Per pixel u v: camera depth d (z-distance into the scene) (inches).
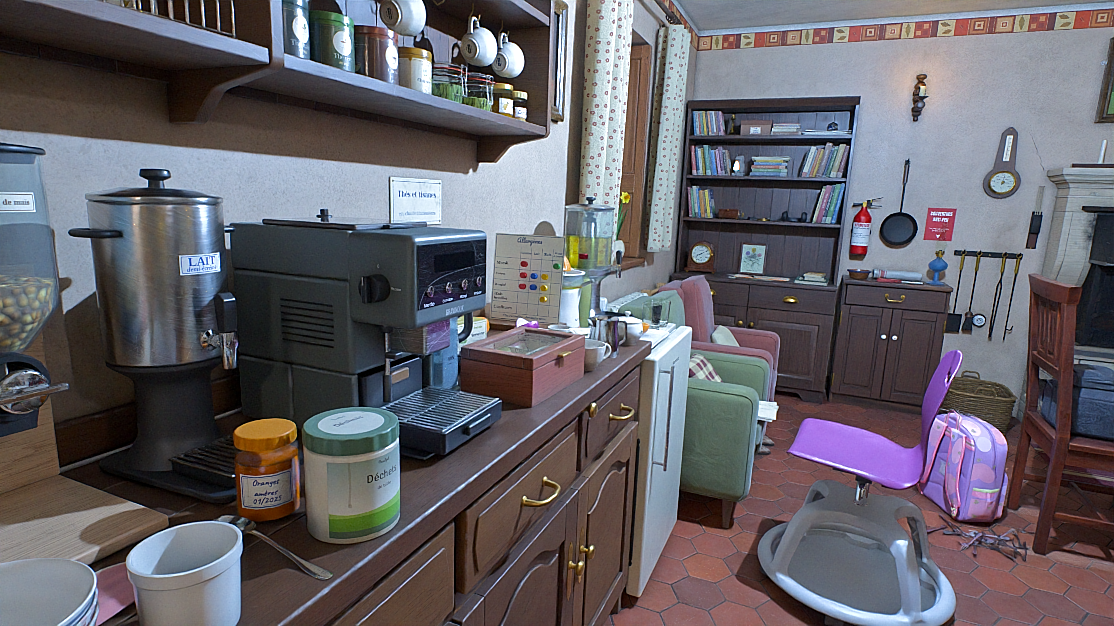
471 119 56.57
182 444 33.76
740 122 172.24
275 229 38.00
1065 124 144.14
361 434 27.62
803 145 166.77
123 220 29.94
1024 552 94.73
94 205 30.13
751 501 107.71
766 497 109.40
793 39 163.97
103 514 28.07
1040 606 81.79
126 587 23.73
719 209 171.96
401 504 31.70
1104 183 136.04
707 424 94.54
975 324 156.82
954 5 143.63
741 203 175.66
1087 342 144.02
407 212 61.52
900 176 159.22
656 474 78.42
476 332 64.65
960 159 153.47
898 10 148.74
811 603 76.11
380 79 44.87
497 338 52.42
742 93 171.23
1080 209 138.95
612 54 92.36
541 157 88.87
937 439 107.34
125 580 24.15
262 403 41.04
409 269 34.49
